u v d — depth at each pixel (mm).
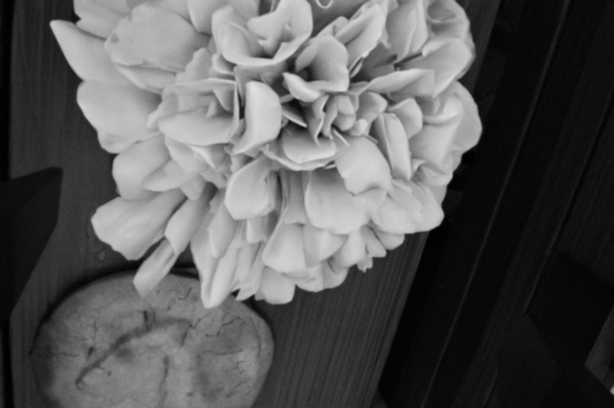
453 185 928
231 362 197
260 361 202
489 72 1148
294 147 118
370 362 227
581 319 153
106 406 190
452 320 232
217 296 153
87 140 160
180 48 125
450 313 233
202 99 132
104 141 127
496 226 211
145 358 182
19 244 74
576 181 164
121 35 115
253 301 199
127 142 131
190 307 182
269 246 132
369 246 156
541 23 193
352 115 113
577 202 161
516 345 92
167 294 179
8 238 70
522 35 202
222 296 154
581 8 177
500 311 191
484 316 213
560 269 162
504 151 208
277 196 137
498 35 1017
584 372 80
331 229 125
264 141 111
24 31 143
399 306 218
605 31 156
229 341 191
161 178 129
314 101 116
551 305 164
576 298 155
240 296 164
